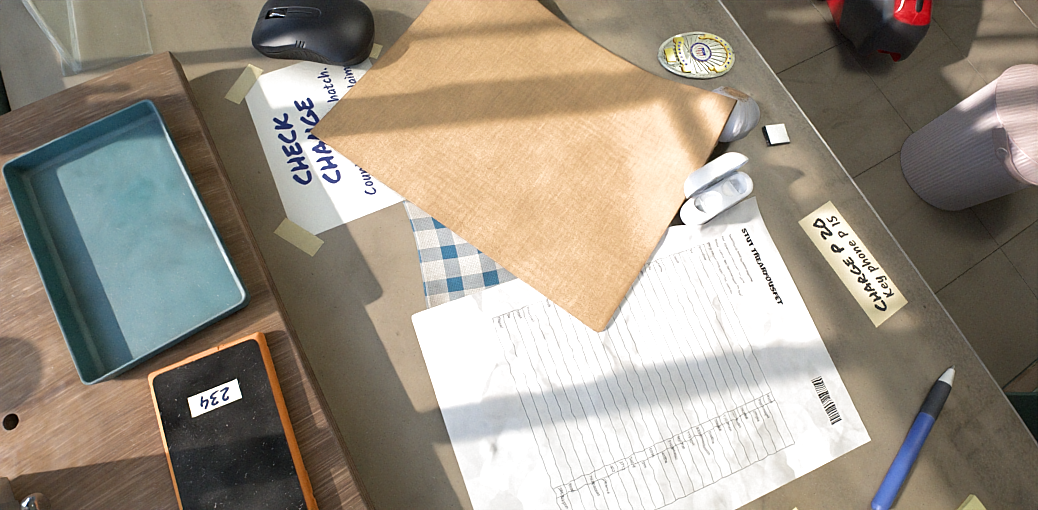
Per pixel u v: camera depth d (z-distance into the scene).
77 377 0.313
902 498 0.376
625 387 0.375
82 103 0.363
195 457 0.300
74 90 0.365
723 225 0.415
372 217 0.393
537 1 0.450
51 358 0.314
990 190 1.373
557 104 0.434
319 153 0.402
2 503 0.275
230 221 0.350
